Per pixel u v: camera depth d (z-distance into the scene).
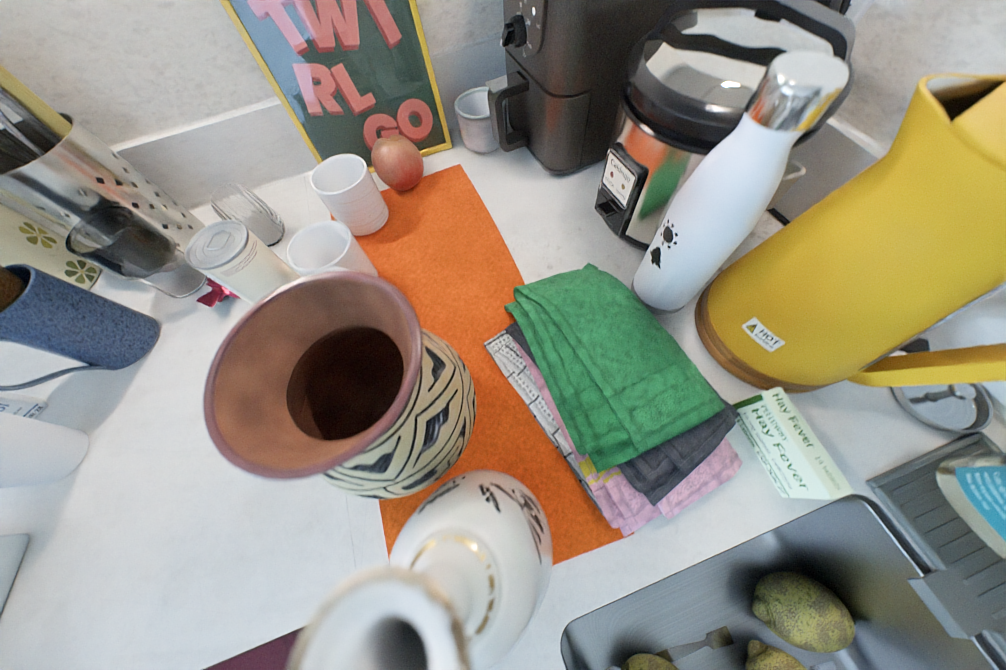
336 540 0.330
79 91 0.420
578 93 0.418
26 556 0.349
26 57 0.383
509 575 0.171
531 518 0.227
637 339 0.334
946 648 0.293
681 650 0.414
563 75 0.393
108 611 0.320
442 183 0.544
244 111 0.491
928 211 0.191
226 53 0.438
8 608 0.329
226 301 0.478
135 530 0.351
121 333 0.417
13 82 0.361
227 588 0.320
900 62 0.313
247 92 0.479
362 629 0.097
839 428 0.335
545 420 0.352
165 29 0.402
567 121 0.441
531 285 0.402
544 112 0.448
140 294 0.499
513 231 0.489
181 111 0.471
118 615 0.318
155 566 0.334
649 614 0.433
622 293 0.368
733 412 0.331
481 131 0.522
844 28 0.253
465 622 0.139
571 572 0.302
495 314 0.425
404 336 0.217
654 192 0.357
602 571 0.300
